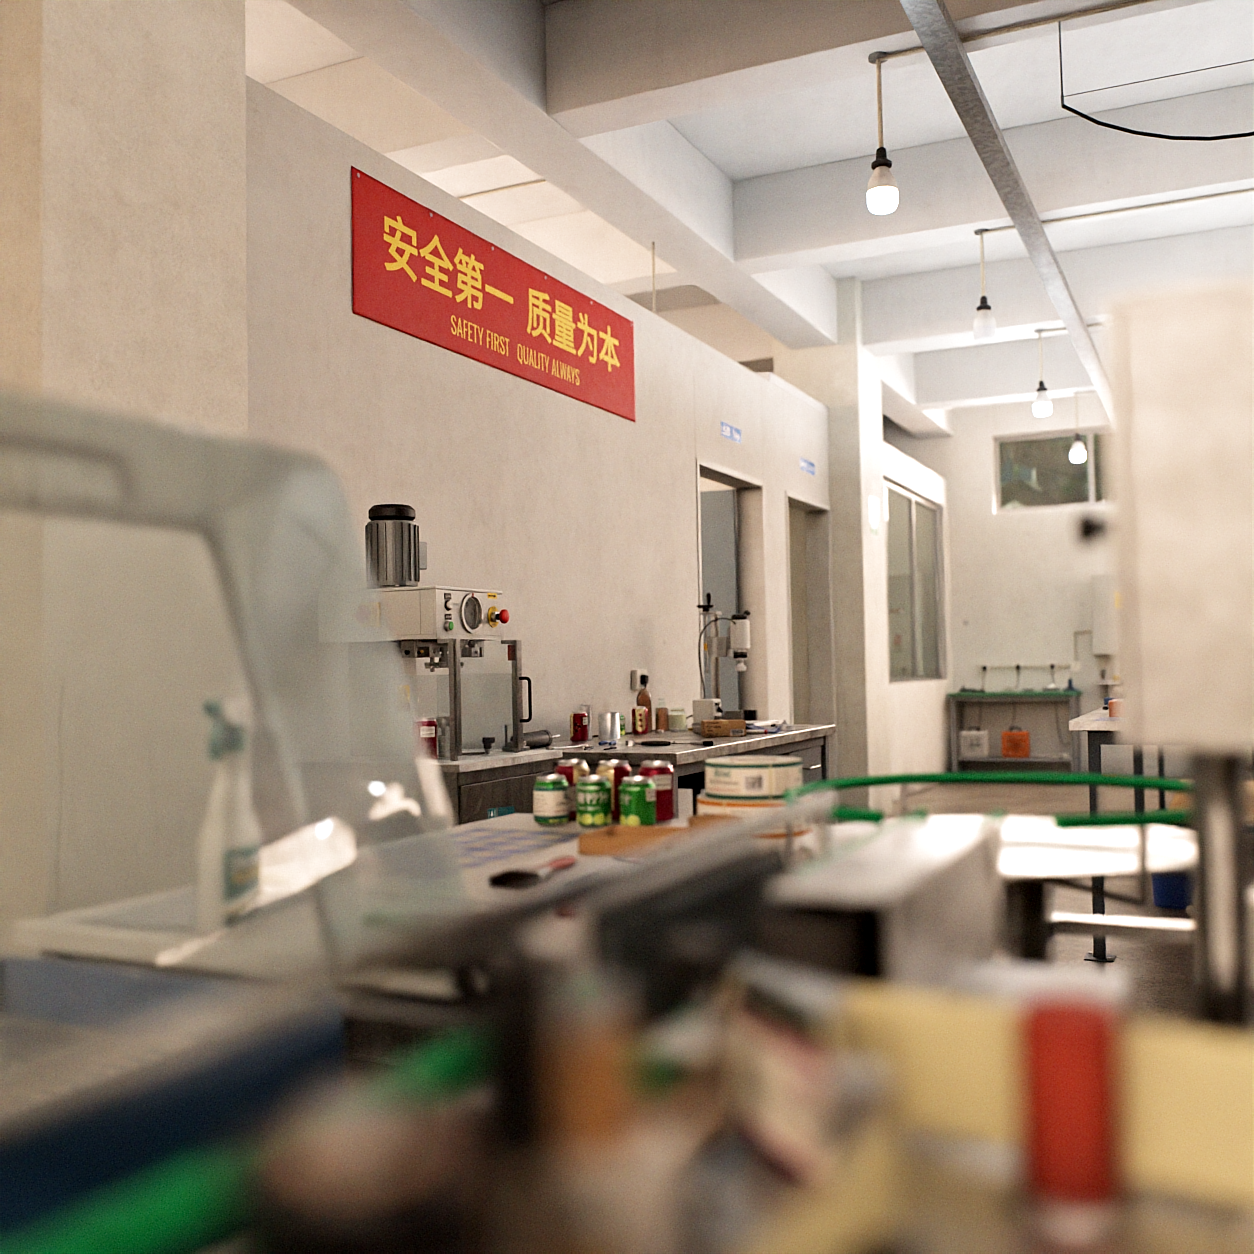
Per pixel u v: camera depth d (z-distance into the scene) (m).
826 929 0.641
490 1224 0.255
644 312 5.725
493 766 3.306
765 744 4.779
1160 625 0.762
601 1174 0.325
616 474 5.410
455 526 4.269
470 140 4.989
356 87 5.168
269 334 3.460
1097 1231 0.479
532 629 4.719
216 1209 0.412
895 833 0.883
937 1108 0.569
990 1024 0.552
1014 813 8.792
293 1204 0.235
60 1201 0.867
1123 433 0.791
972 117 4.605
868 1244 0.374
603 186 5.494
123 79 2.746
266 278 3.455
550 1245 0.329
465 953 0.878
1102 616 11.033
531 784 3.510
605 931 0.698
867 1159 0.398
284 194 3.532
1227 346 0.749
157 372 2.813
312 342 3.624
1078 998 0.526
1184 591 0.757
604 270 6.906
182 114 2.902
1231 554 0.746
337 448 3.713
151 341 2.800
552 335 4.921
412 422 4.061
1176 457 0.760
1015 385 10.023
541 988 0.294
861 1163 0.393
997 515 11.629
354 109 5.170
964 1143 0.571
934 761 10.963
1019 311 7.936
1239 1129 0.488
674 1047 0.516
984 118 4.615
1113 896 1.396
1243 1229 0.477
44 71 2.558
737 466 6.754
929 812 8.959
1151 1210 0.496
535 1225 0.299
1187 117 5.645
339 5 3.942
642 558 5.623
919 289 8.212
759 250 6.519
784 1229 0.341
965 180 6.069
